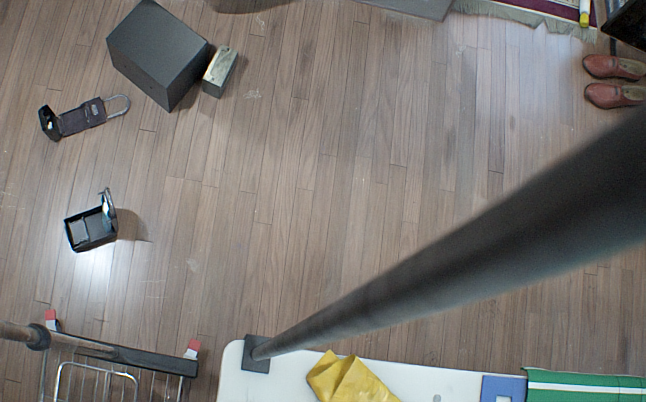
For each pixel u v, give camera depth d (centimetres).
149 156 190.8
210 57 201.5
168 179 190.1
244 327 183.8
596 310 203.6
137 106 193.8
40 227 180.0
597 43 230.4
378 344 189.0
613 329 203.1
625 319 204.8
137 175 188.8
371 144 203.5
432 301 20.0
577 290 204.1
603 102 220.2
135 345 177.2
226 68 191.2
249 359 109.3
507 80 218.1
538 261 13.2
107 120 191.1
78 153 187.2
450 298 18.8
